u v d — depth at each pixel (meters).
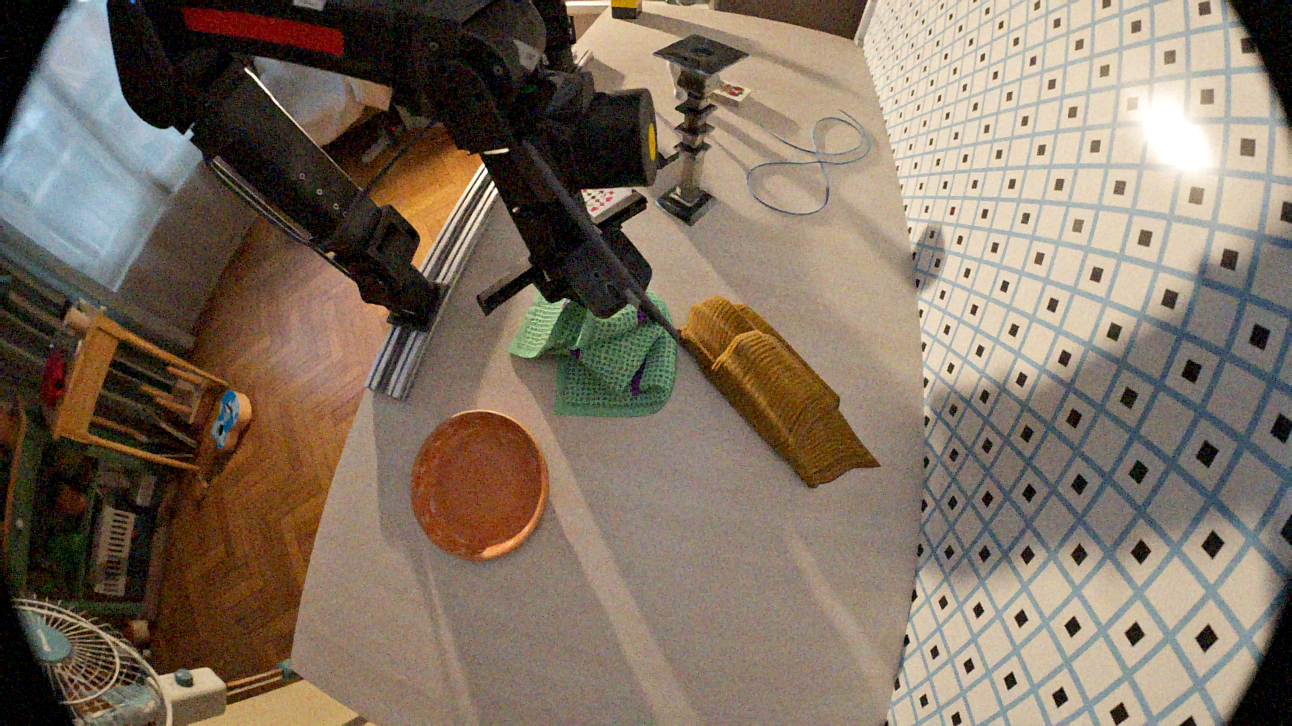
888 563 0.361
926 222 0.481
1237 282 0.074
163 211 0.996
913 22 0.505
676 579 0.364
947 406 0.381
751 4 1.228
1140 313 0.152
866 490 0.393
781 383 0.409
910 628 0.326
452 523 0.375
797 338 0.463
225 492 1.044
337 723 0.557
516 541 0.352
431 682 0.313
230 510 1.019
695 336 0.435
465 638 0.335
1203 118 0.077
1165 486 0.115
